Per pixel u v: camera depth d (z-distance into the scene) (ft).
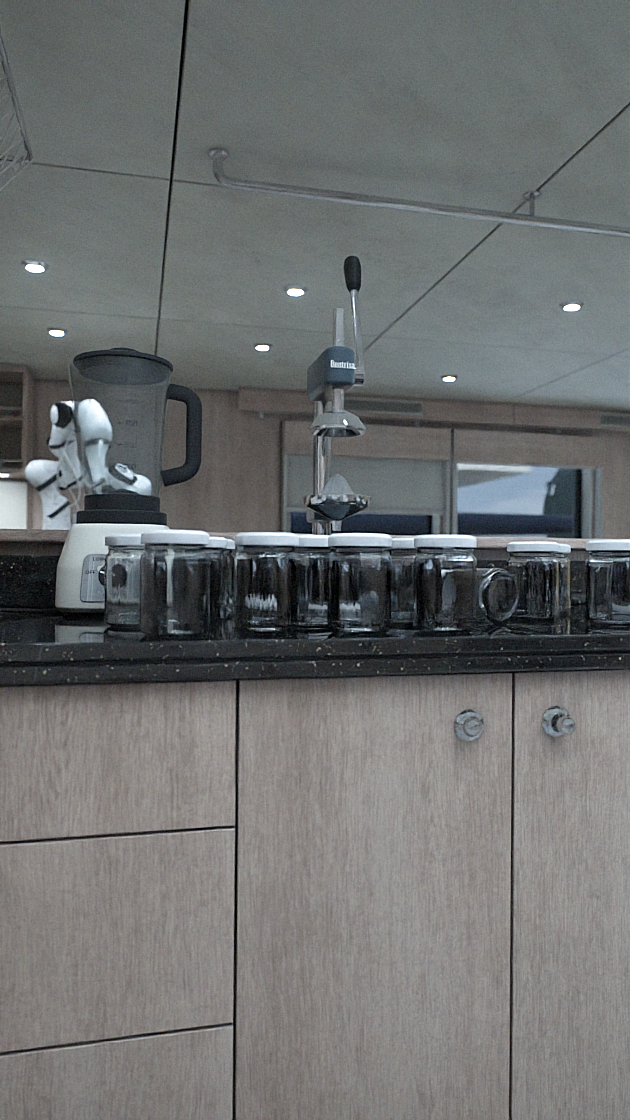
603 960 2.766
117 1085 2.371
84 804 2.352
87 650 2.309
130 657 2.339
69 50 4.584
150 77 4.835
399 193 6.326
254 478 13.733
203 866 2.436
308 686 2.518
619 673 2.786
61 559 3.426
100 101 5.091
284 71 4.765
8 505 12.739
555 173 6.002
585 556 4.935
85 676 2.308
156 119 5.294
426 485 14.422
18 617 3.314
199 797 2.434
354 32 4.409
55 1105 2.329
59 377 12.764
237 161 5.842
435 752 2.620
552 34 4.411
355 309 4.043
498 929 2.671
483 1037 2.656
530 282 8.297
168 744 2.412
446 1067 2.624
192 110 5.185
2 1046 2.294
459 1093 2.634
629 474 15.509
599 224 6.443
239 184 5.736
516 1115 2.684
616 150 5.641
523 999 2.692
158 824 2.404
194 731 2.431
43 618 3.269
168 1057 2.407
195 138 5.528
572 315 9.381
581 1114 2.743
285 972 2.495
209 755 2.442
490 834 2.666
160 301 9.200
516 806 2.689
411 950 2.596
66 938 2.338
